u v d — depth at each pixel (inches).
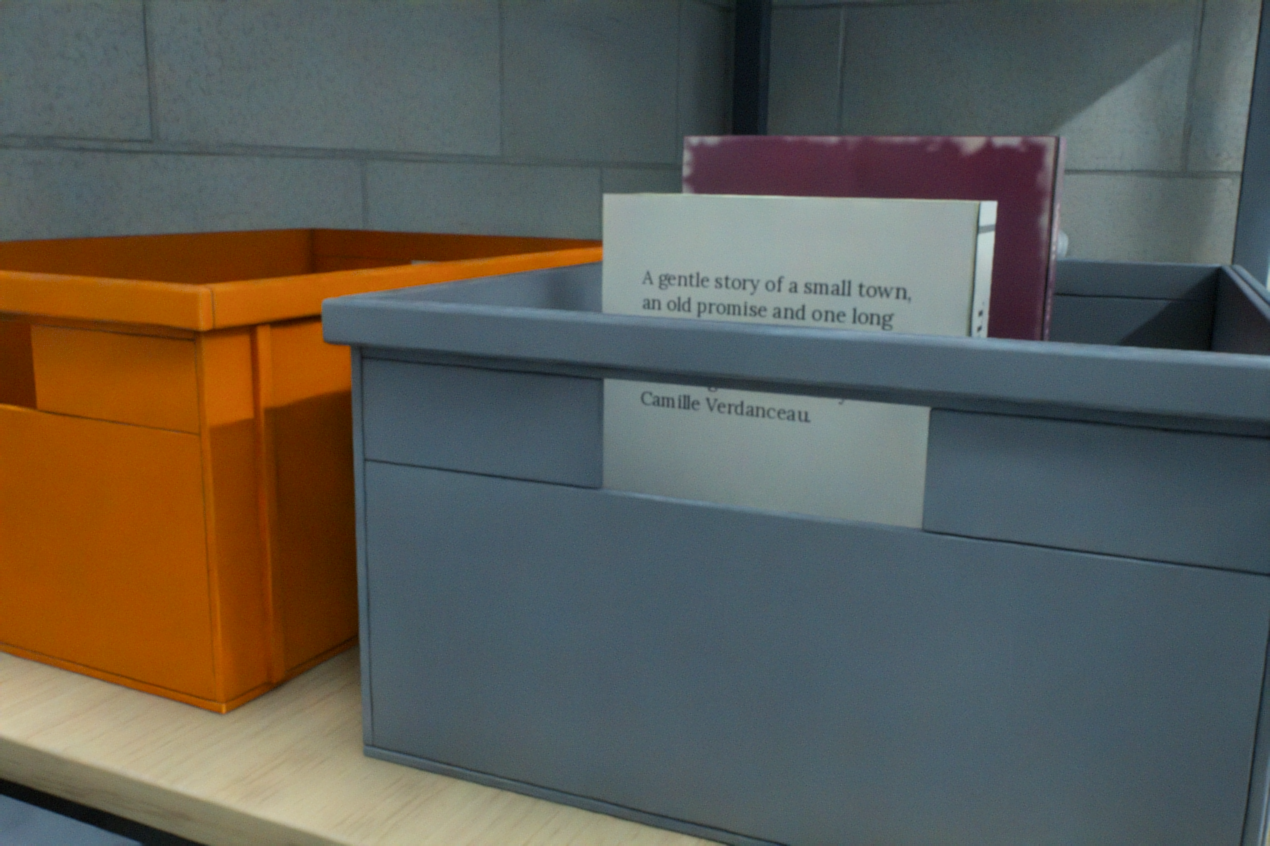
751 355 11.91
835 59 65.42
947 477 11.59
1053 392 10.83
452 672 14.39
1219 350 20.34
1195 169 58.83
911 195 15.63
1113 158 60.32
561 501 13.36
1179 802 11.26
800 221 12.97
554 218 51.79
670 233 13.68
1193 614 10.91
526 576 13.72
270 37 35.14
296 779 14.60
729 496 13.92
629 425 14.35
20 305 16.32
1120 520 11.02
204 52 32.91
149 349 15.69
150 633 16.65
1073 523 11.19
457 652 14.31
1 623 18.12
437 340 13.35
